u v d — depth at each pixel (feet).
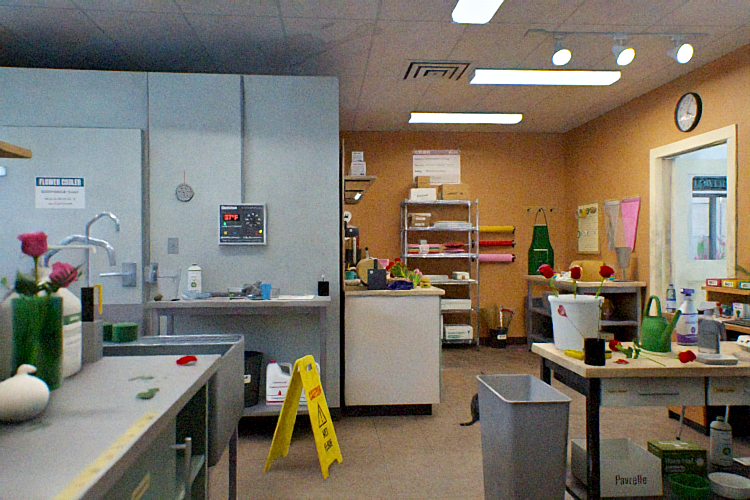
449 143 24.488
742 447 12.135
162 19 12.555
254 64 15.542
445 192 23.282
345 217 19.342
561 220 24.867
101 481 2.673
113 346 7.622
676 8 12.131
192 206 13.556
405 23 12.743
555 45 13.354
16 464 2.828
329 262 13.803
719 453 9.135
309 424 13.566
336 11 12.097
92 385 4.424
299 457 11.444
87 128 13.057
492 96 18.861
